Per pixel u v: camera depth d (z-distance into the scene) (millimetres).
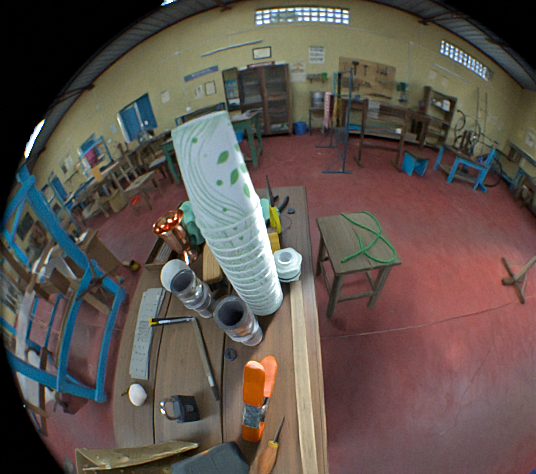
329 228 901
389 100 2635
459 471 495
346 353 1056
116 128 2016
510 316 1068
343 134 2731
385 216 1716
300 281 404
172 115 2465
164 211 1947
